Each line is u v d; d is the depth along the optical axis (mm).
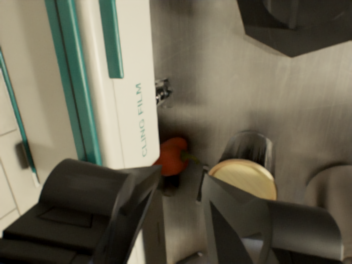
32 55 254
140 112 325
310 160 455
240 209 83
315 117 425
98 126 256
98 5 222
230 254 97
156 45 484
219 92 472
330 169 430
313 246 62
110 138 263
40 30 238
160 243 445
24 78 271
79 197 61
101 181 63
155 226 414
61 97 261
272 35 395
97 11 222
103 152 268
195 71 474
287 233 62
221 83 464
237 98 463
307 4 303
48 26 233
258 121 464
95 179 64
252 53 424
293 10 289
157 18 463
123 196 66
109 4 218
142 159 345
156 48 486
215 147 519
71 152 287
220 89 469
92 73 235
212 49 447
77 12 216
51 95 265
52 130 286
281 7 315
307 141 444
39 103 277
